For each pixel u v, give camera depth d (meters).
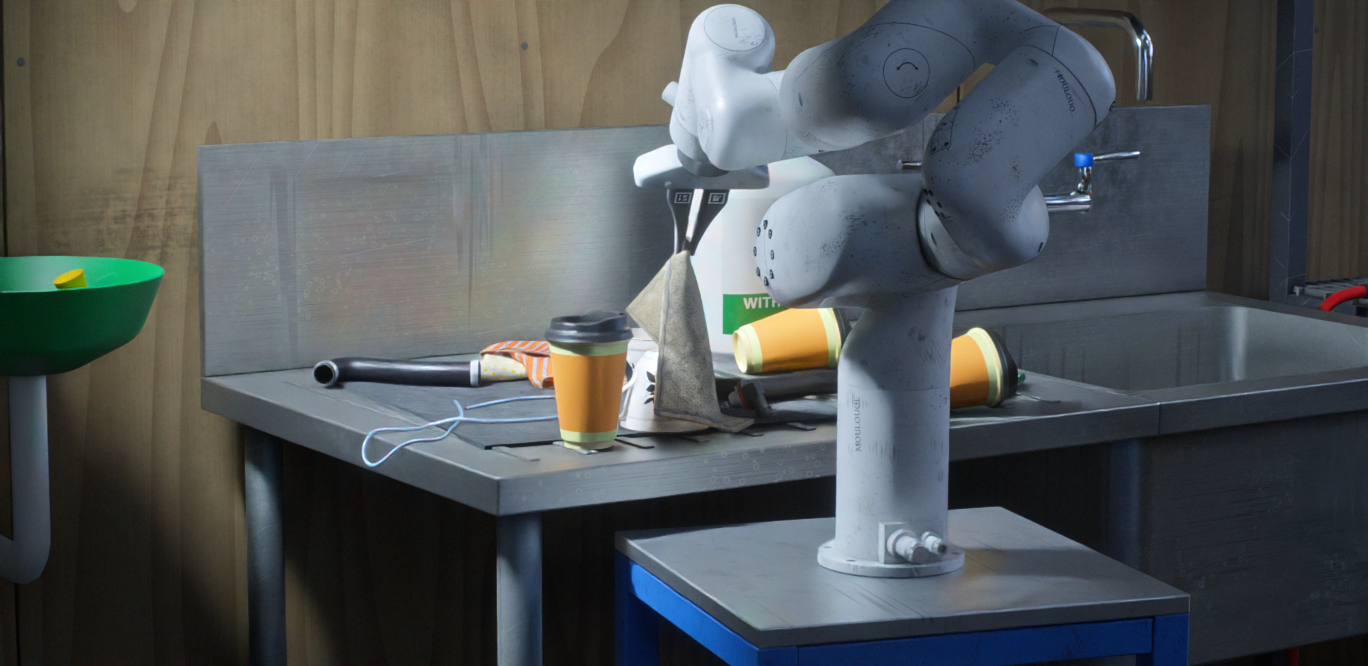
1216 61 3.853
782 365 3.120
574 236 3.305
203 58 3.082
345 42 3.169
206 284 3.070
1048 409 2.925
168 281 3.093
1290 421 3.146
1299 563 3.182
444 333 3.232
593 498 2.620
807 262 2.373
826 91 2.284
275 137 3.139
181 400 3.119
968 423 2.844
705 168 2.637
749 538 2.634
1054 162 2.208
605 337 2.653
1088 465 3.074
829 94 2.280
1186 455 3.069
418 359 3.216
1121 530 3.052
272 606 3.098
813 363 3.129
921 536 2.492
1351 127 4.005
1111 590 2.440
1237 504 3.119
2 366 2.742
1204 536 3.098
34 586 3.054
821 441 2.749
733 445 2.722
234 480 3.165
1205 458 3.085
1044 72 2.195
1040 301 3.684
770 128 2.488
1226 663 4.005
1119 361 3.611
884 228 2.333
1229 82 3.871
